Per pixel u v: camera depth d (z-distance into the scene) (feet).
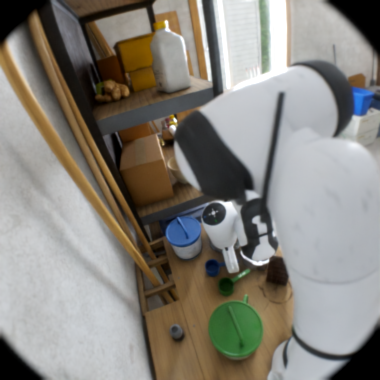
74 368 0.840
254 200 1.260
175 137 0.720
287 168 0.556
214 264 2.526
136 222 2.721
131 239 2.446
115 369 1.211
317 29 7.240
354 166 0.449
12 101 1.090
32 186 1.090
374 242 0.472
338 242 0.486
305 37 7.329
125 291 2.078
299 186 0.507
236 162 0.613
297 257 0.598
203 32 6.669
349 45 7.971
